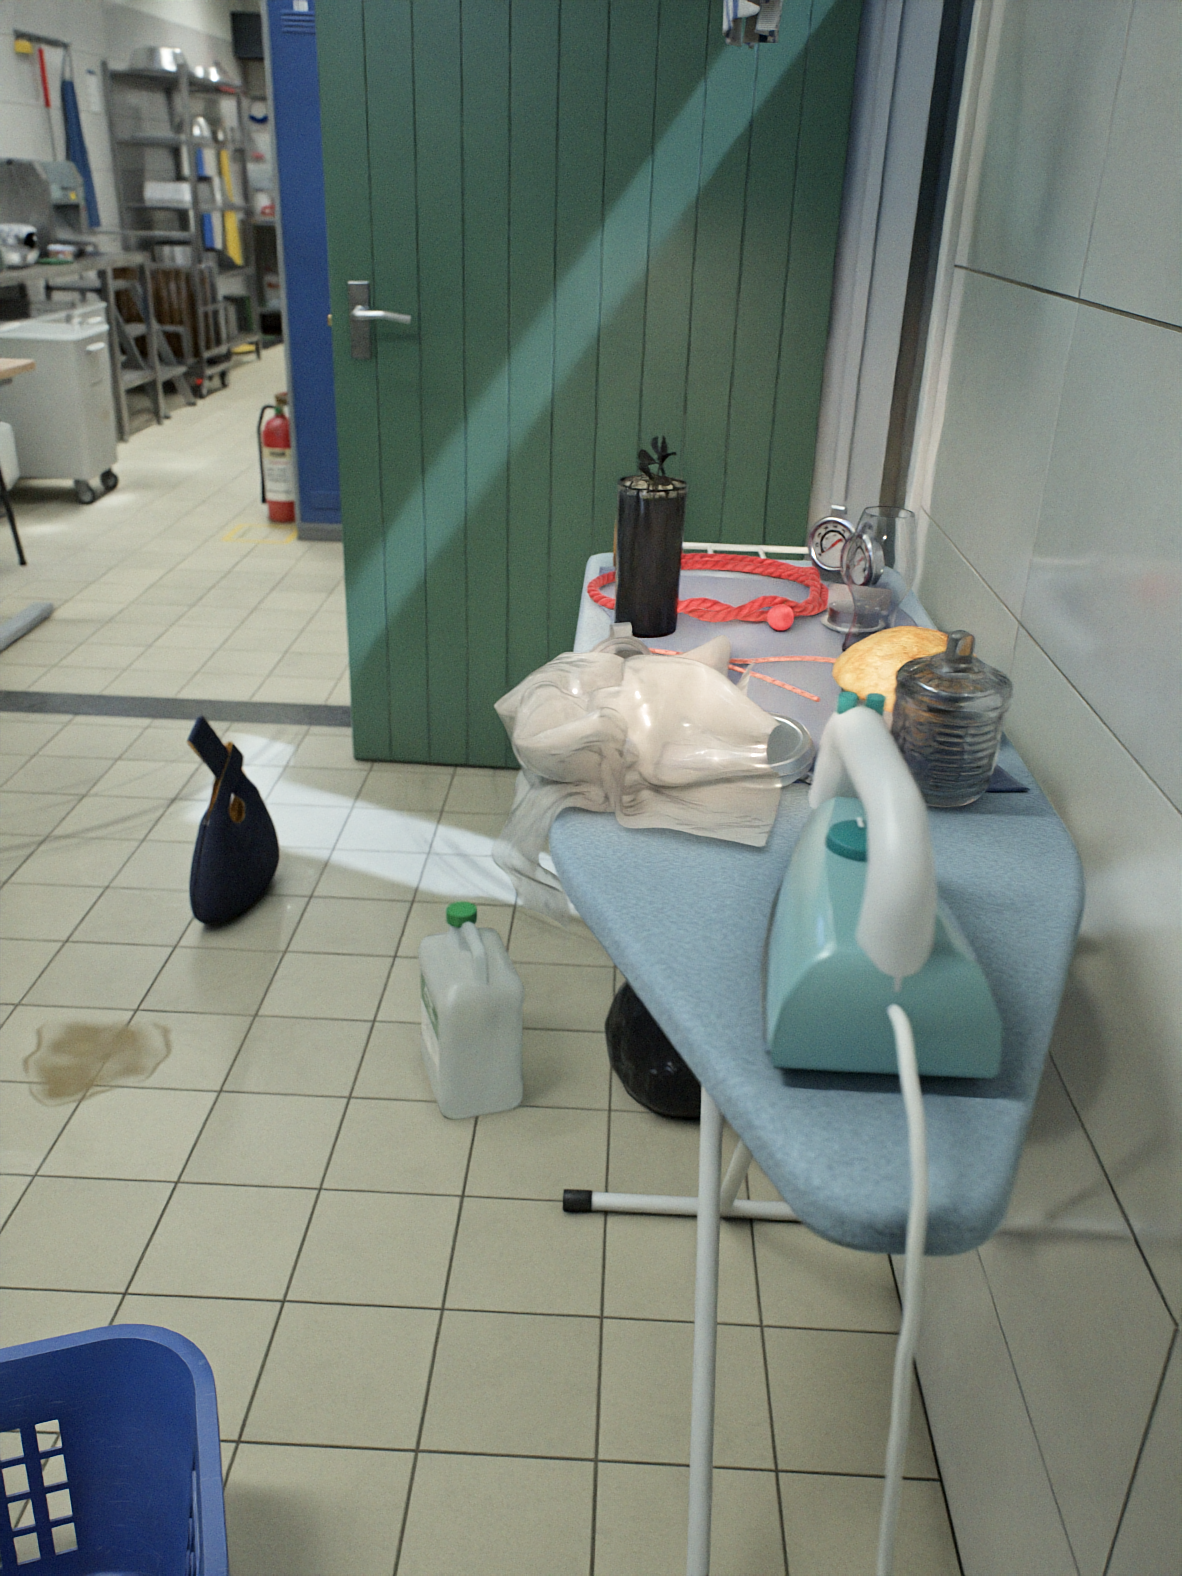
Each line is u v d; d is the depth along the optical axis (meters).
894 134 2.543
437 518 2.875
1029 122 1.346
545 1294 1.668
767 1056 0.685
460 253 2.643
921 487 1.752
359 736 3.111
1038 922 0.820
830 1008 0.641
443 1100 1.949
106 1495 1.299
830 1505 1.418
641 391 2.734
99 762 3.087
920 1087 0.666
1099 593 1.081
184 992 2.246
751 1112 0.649
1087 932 1.074
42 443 5.215
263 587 4.405
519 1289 1.674
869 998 0.639
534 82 2.506
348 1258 1.712
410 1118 1.967
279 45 4.267
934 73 2.673
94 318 6.104
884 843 0.632
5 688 3.493
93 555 4.685
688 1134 1.955
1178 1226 0.885
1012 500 1.340
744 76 2.477
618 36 2.464
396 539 2.902
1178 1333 0.880
